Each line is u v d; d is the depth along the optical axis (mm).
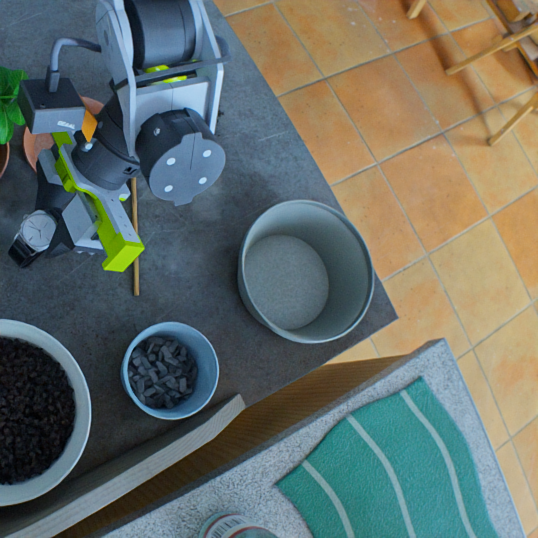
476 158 1607
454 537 508
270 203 616
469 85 1664
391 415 531
